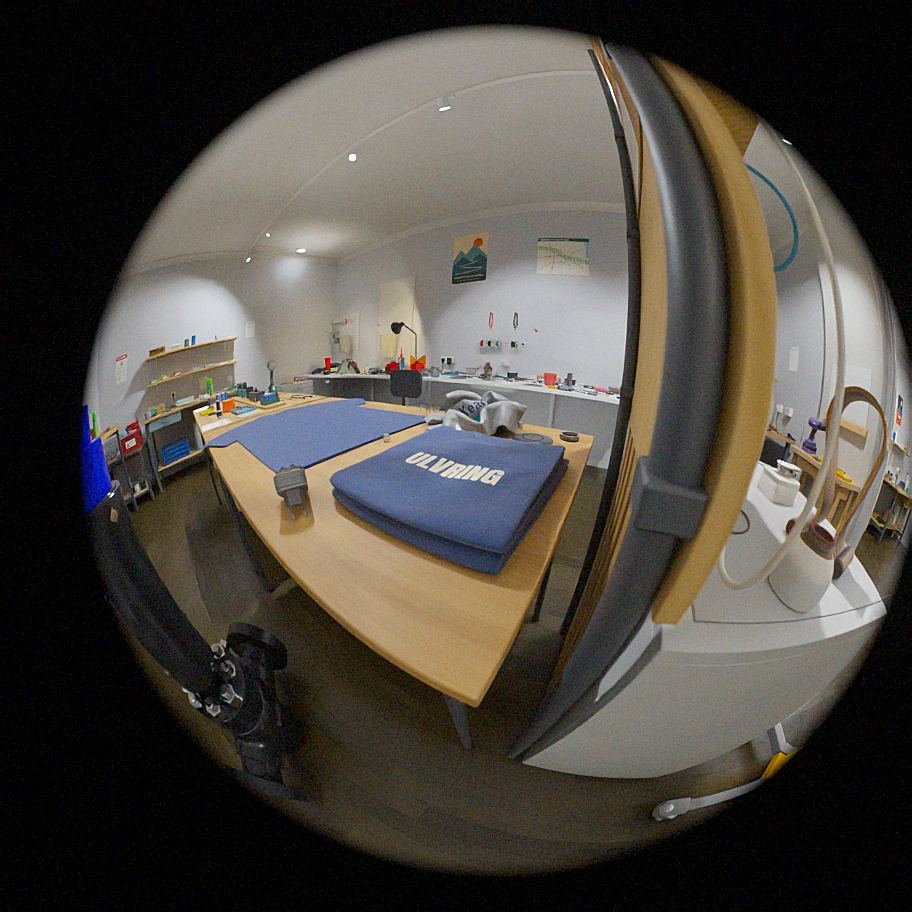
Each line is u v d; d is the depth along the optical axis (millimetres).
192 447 1660
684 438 96
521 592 228
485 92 462
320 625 769
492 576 246
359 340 3336
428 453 443
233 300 1784
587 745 212
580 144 902
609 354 2208
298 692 456
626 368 570
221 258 1311
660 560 114
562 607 1028
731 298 74
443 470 397
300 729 306
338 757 290
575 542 1468
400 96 395
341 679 580
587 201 1700
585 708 214
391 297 2901
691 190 55
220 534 1012
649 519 106
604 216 1757
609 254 1893
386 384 3333
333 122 428
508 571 254
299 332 2969
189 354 1415
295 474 285
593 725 182
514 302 2399
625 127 232
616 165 1045
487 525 262
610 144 819
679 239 72
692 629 131
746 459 79
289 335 2825
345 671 617
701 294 75
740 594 147
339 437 587
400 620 185
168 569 526
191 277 1012
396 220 2181
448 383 2952
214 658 185
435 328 2816
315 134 464
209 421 726
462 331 2703
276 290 2352
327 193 1264
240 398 1229
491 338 2605
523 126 791
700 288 74
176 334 1129
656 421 110
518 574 251
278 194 932
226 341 1890
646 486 104
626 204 424
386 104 436
